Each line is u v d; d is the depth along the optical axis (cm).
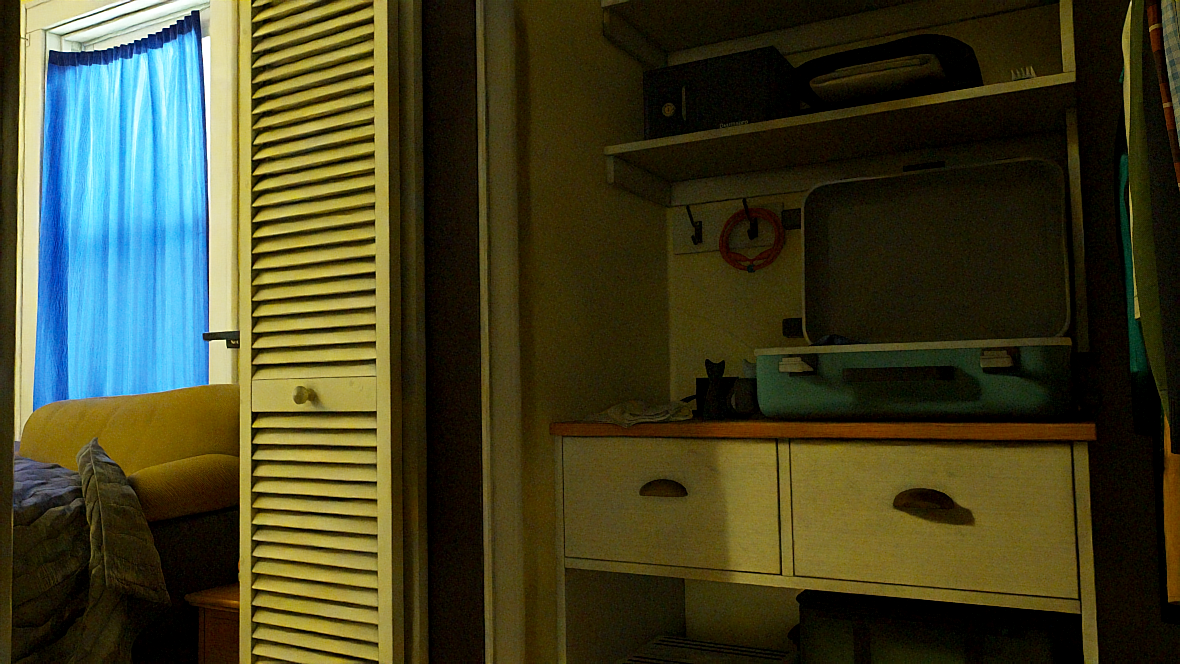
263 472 166.7
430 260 161.0
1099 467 182.5
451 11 161.0
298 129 165.9
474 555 153.9
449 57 160.8
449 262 159.0
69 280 277.0
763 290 217.2
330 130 168.8
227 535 202.5
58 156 290.0
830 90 183.7
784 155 203.1
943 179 185.9
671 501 162.8
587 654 179.2
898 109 170.2
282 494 165.8
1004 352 131.9
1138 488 179.2
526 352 168.5
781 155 203.0
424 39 163.7
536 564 168.2
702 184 223.8
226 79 249.4
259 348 168.6
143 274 263.2
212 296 248.5
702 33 217.6
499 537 155.7
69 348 275.4
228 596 186.1
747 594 216.1
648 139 209.2
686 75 205.4
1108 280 183.1
